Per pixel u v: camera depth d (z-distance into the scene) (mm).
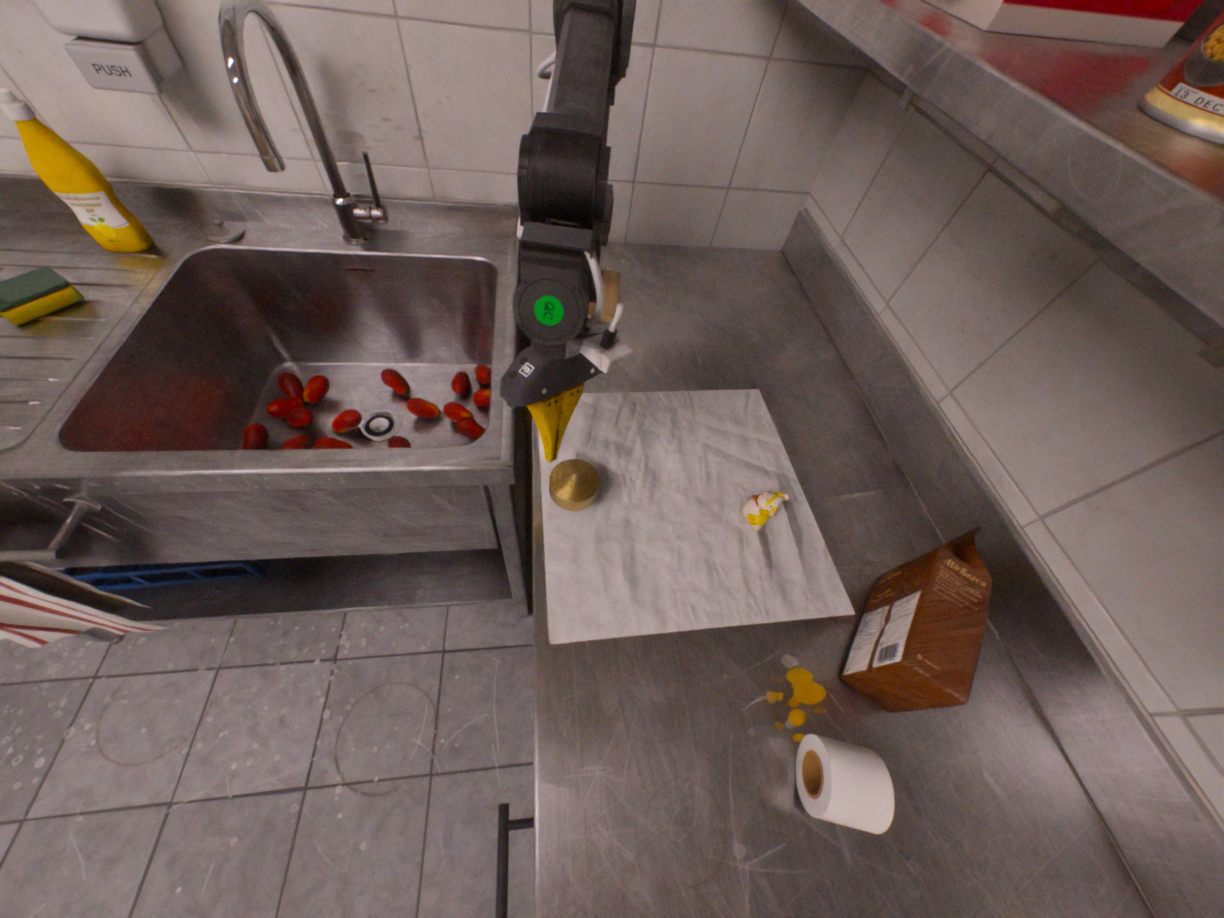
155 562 789
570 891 386
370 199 862
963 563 479
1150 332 422
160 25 639
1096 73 289
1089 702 462
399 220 899
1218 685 385
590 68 381
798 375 788
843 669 505
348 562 1224
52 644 1222
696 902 390
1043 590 502
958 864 423
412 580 1214
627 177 881
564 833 407
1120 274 444
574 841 404
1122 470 443
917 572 491
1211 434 386
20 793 1050
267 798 1087
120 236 775
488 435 649
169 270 779
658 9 685
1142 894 424
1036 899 415
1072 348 482
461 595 1204
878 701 483
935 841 431
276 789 1098
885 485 669
